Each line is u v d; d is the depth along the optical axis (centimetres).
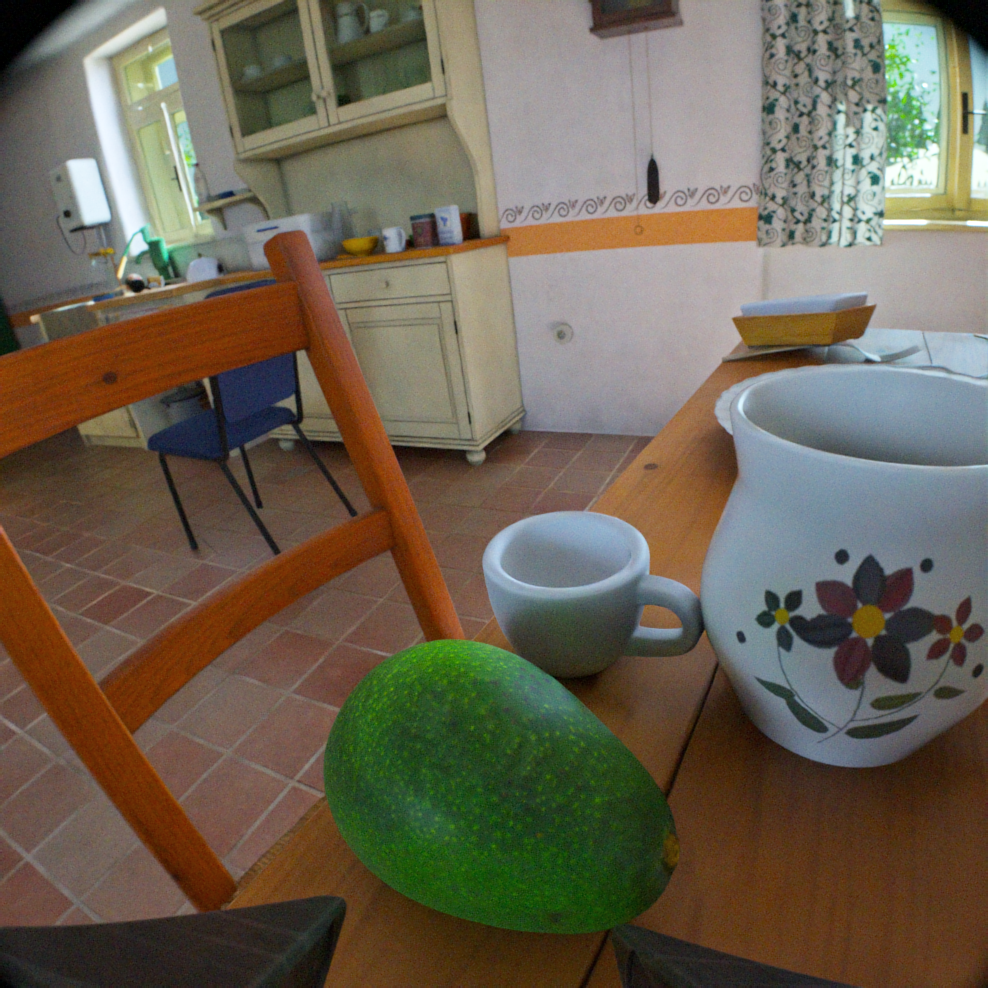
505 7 197.2
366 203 258.9
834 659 15.0
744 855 16.4
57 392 41.8
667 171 204.2
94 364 44.0
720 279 214.7
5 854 102.0
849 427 19.8
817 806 17.4
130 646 161.8
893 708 14.8
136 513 249.5
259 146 238.6
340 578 181.7
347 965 14.9
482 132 218.1
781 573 15.8
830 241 188.8
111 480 294.2
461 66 199.2
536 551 25.5
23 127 329.7
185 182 321.2
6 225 384.4
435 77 195.9
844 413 19.7
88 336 43.2
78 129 310.7
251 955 5.6
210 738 127.5
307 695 136.9
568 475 229.8
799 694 16.1
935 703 14.5
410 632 153.6
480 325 231.4
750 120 184.8
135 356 46.7
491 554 22.9
